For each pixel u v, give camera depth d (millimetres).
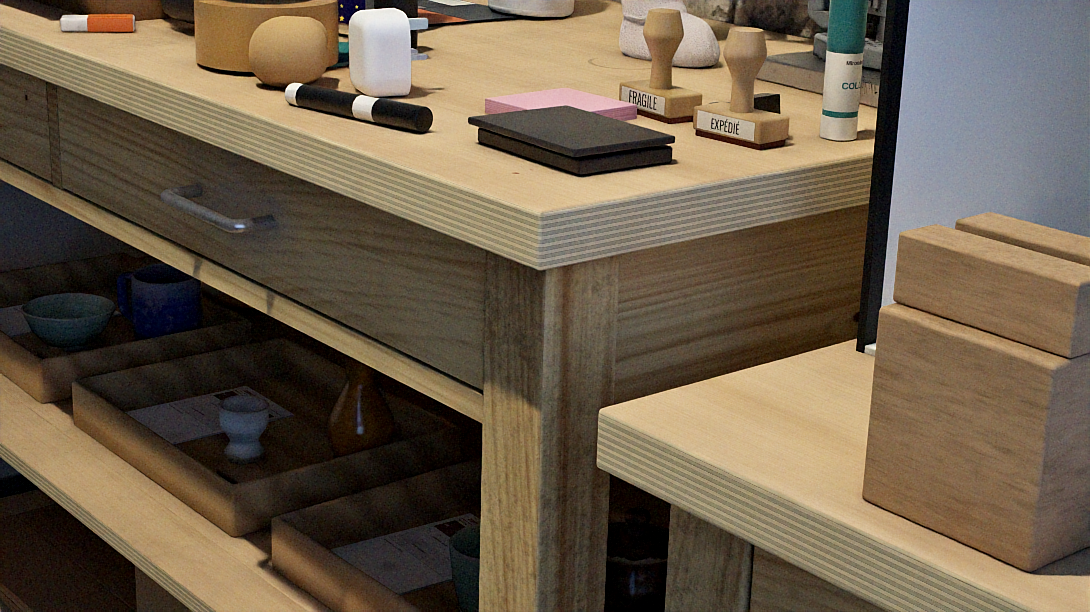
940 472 806
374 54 1239
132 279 1998
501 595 1115
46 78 1463
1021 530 775
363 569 1511
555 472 1069
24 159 1617
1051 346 757
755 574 930
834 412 961
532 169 1062
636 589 1391
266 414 1723
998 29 1061
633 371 1119
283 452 1758
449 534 1583
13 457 1761
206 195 1347
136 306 1999
